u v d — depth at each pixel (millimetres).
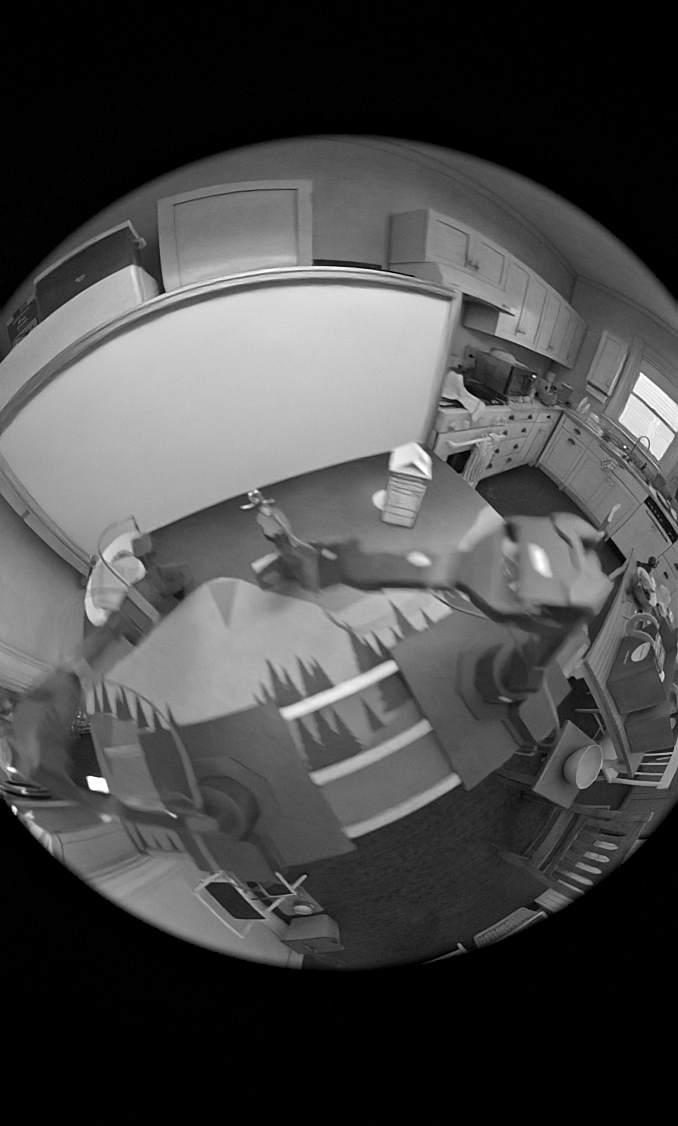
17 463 223
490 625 504
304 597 575
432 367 659
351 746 393
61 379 204
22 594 408
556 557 154
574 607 123
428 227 398
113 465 459
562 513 2035
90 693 375
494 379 1481
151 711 392
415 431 883
